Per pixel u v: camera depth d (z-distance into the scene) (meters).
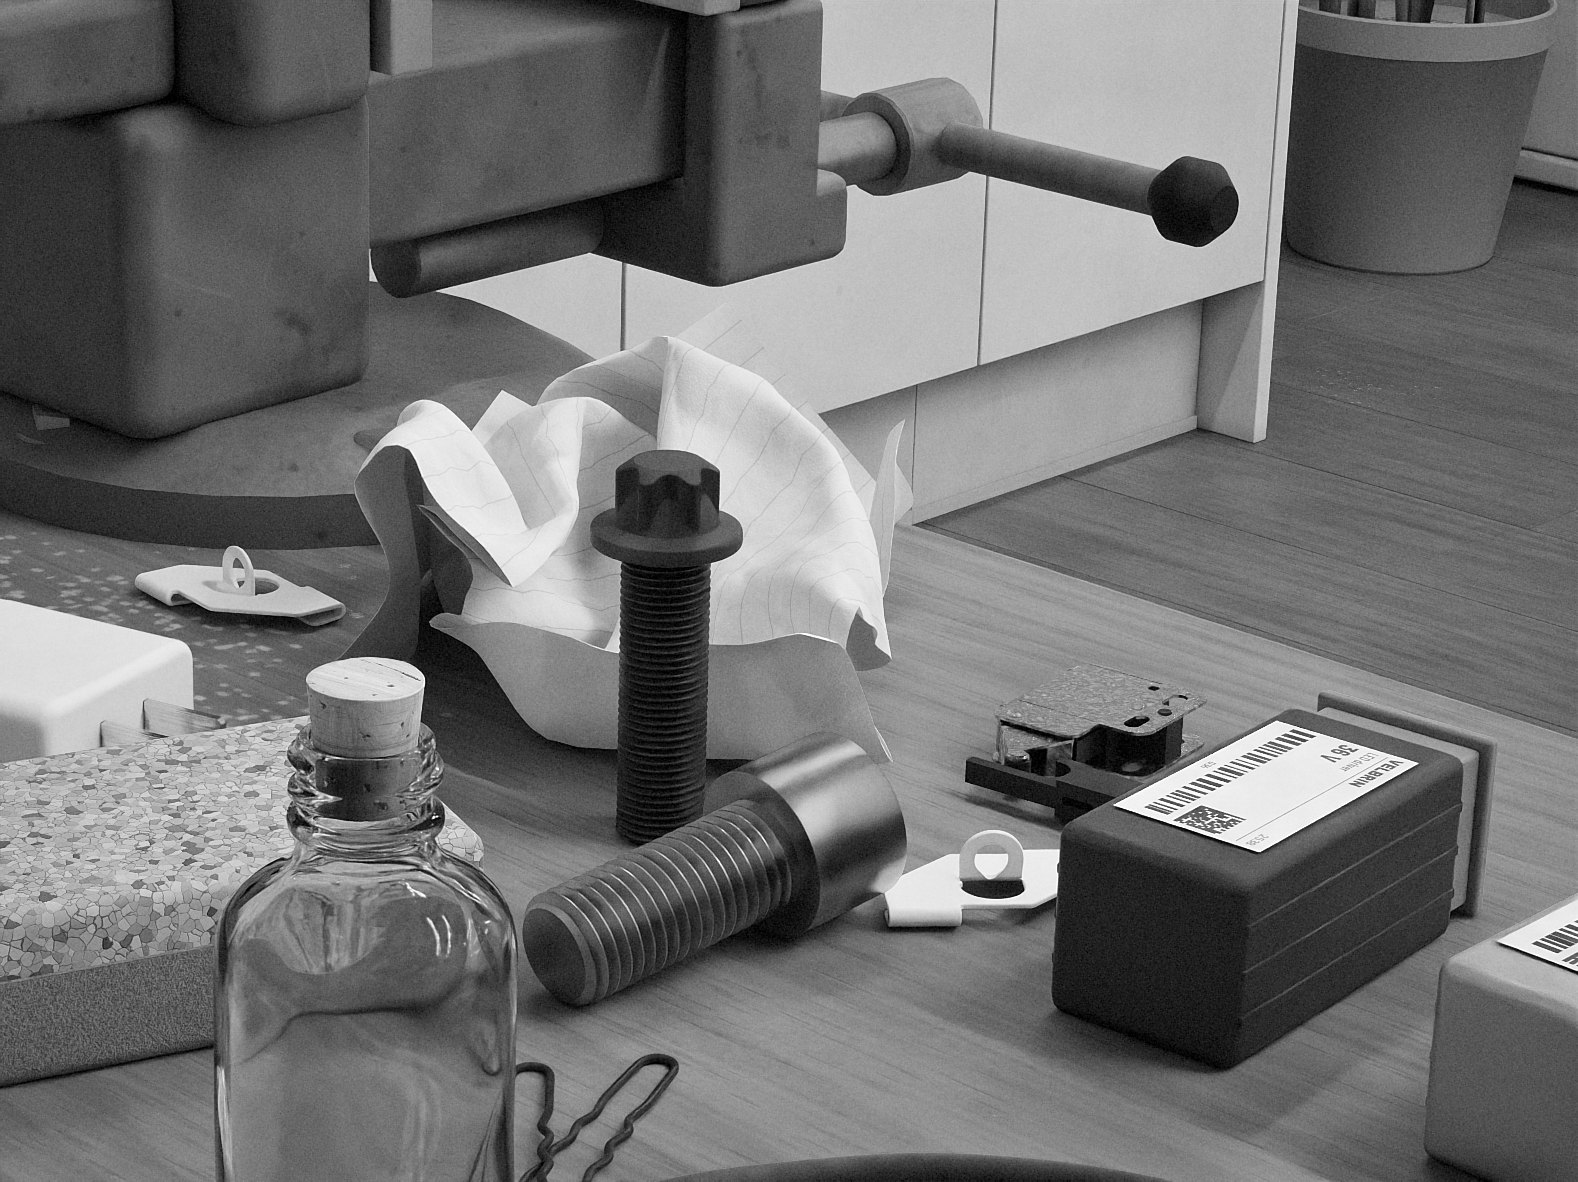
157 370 0.846
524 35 0.915
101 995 0.618
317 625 0.810
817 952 0.673
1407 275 4.128
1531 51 4.051
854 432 3.252
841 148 1.036
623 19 0.936
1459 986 0.597
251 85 0.830
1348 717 0.696
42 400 0.870
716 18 0.937
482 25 0.923
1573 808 0.742
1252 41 3.415
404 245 0.934
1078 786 0.723
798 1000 0.655
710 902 0.654
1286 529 3.355
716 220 0.952
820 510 0.775
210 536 0.852
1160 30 3.313
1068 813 0.726
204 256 0.847
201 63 0.835
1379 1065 0.640
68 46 0.814
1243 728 0.775
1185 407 3.595
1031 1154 0.608
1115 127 3.301
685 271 0.962
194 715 0.728
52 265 0.853
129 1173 0.593
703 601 0.700
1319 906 0.644
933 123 1.055
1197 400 3.606
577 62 0.924
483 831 0.716
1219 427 3.596
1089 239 3.313
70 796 0.652
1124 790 0.722
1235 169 3.444
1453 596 3.212
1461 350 3.876
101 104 0.825
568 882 0.649
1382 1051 0.644
